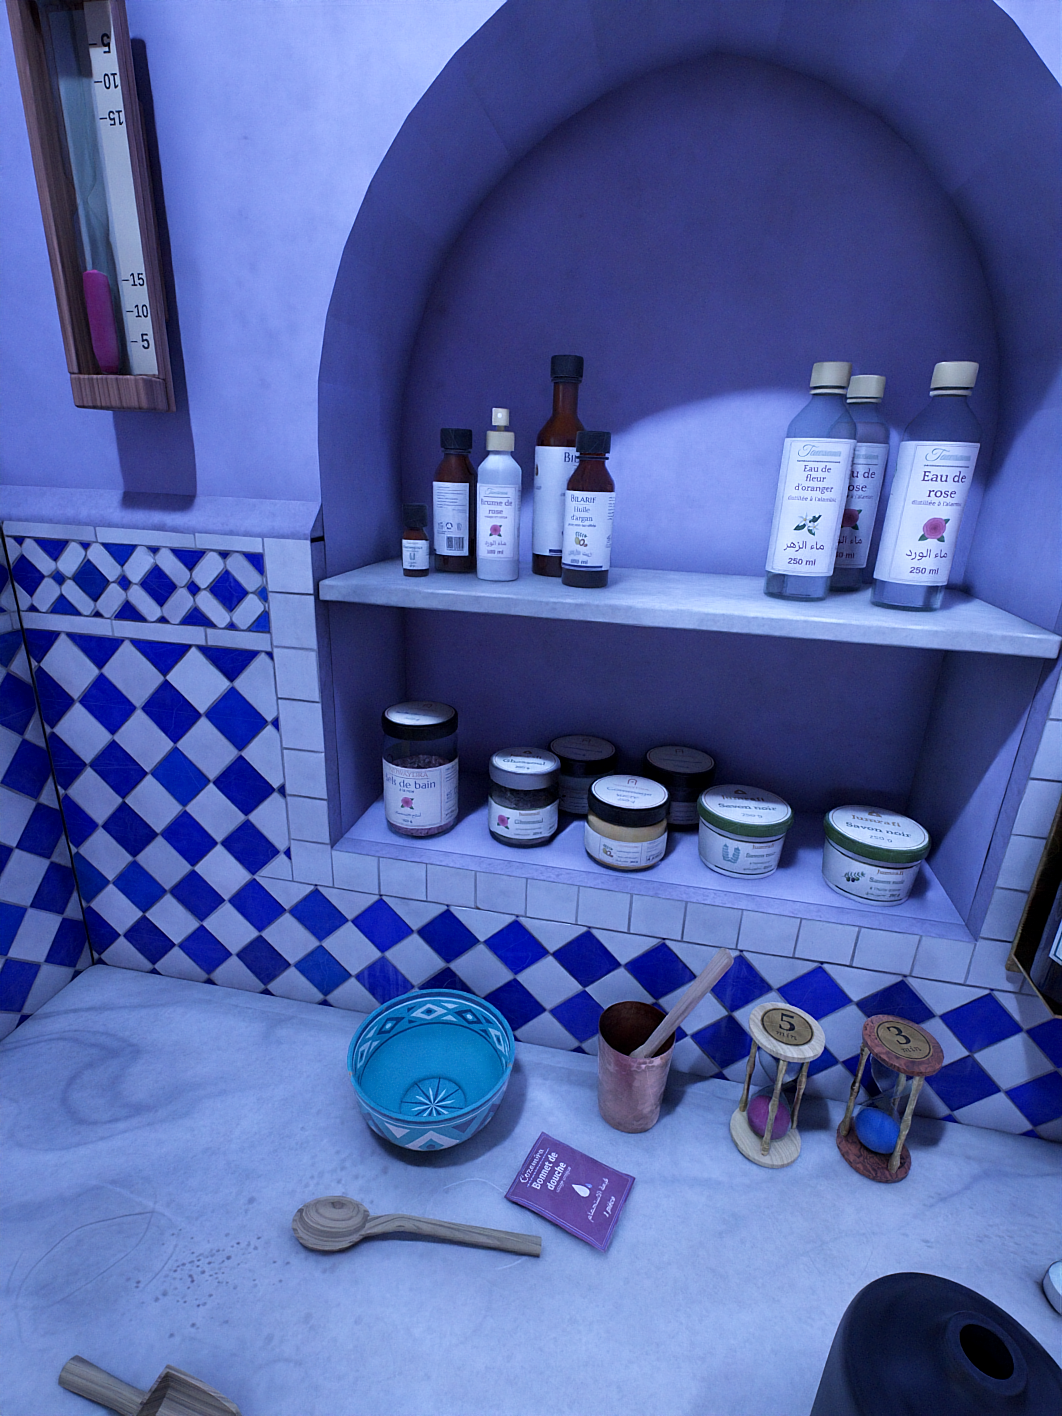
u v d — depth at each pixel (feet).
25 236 1.940
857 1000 2.128
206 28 1.691
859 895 2.141
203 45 1.704
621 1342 1.610
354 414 2.158
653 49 1.954
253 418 1.982
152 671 2.231
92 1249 1.753
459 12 1.584
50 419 2.104
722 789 2.389
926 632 1.762
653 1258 1.782
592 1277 1.736
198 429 2.024
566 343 2.341
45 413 2.101
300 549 1.998
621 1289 1.713
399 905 2.344
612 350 2.321
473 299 2.352
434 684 2.845
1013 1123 2.159
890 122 1.972
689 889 2.186
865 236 2.089
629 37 1.868
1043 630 1.764
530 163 2.194
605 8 1.727
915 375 2.179
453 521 2.201
